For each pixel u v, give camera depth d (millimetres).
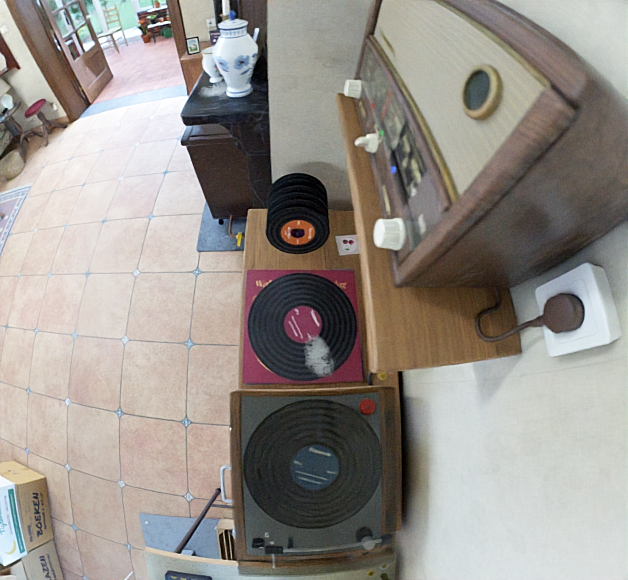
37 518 745
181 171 1842
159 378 1319
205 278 1550
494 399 332
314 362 661
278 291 720
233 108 582
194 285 1529
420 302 299
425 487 486
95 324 1379
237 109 581
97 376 1271
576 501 143
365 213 337
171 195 1753
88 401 1208
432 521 422
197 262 1582
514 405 288
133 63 2666
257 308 699
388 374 675
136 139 1976
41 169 1829
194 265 1573
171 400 1284
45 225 1597
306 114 559
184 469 1155
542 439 224
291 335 681
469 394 398
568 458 177
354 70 444
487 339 276
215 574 454
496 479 286
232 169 1205
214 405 1302
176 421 1248
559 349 198
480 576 229
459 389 430
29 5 715
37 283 1420
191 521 1034
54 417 1127
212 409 1293
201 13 1437
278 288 723
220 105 586
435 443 484
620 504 89
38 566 544
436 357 276
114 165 1849
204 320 1460
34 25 920
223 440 1239
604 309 148
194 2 1323
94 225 1625
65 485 977
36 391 1159
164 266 1555
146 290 1490
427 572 371
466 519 322
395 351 276
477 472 333
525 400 269
